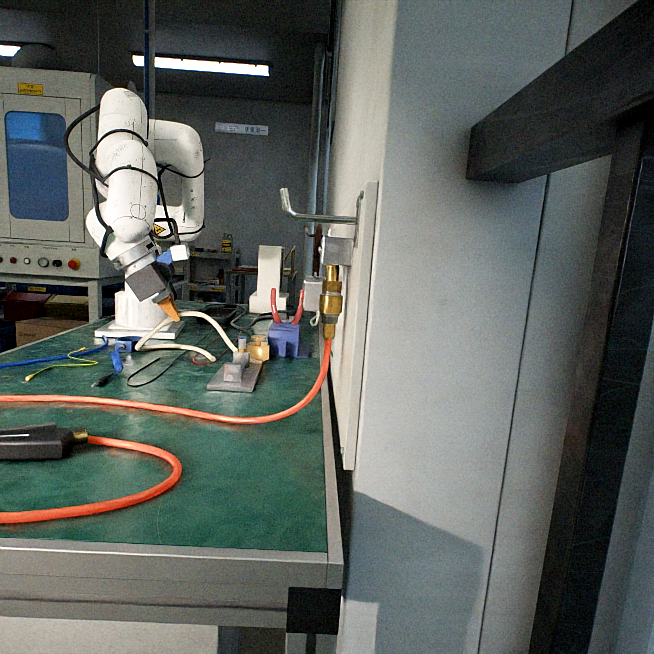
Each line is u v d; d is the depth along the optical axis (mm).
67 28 3774
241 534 364
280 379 788
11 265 2371
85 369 771
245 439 539
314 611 345
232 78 4683
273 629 953
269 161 5439
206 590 344
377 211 412
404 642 492
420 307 426
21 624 402
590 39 224
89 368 778
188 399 660
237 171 5452
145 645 408
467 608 486
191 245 5594
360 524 466
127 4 3503
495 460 456
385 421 446
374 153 458
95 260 2374
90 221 756
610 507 236
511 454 455
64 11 3504
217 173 5452
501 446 453
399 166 404
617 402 226
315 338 1158
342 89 1406
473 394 443
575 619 248
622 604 424
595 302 230
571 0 383
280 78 4593
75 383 697
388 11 416
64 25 3722
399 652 494
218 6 3517
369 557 473
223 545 349
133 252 769
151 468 458
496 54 389
